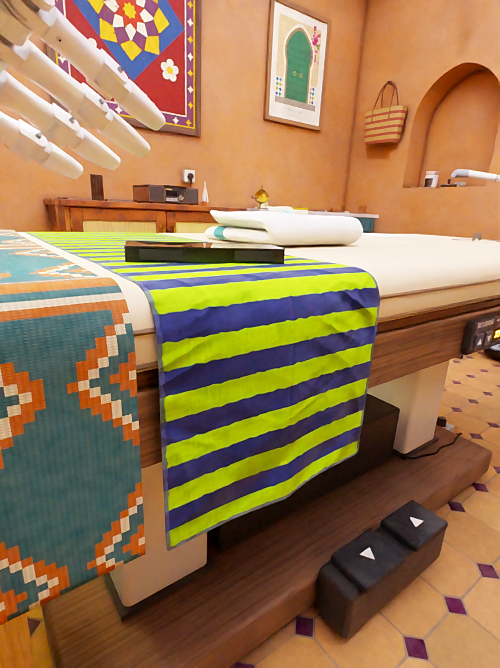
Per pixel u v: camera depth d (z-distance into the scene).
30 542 0.282
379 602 0.770
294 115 2.838
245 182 2.763
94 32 1.990
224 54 2.426
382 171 3.061
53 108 0.208
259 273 0.394
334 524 0.895
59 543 0.296
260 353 0.366
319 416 0.448
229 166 2.655
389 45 2.864
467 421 1.585
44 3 0.162
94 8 1.963
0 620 0.285
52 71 0.188
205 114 2.459
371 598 0.740
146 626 0.660
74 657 0.610
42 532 0.286
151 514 0.651
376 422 1.034
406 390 1.113
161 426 0.324
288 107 2.790
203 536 0.740
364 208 3.083
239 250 0.454
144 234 0.880
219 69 2.433
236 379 0.358
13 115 1.899
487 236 2.521
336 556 0.756
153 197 2.094
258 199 2.692
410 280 0.503
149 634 0.647
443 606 0.822
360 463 1.043
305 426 0.435
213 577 0.753
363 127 3.140
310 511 0.931
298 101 2.826
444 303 0.564
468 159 2.746
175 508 0.359
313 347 0.408
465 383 1.955
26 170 1.989
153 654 0.619
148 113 0.220
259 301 0.357
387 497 0.989
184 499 0.362
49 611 0.678
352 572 0.724
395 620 0.789
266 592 0.728
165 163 2.395
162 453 0.333
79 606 0.688
